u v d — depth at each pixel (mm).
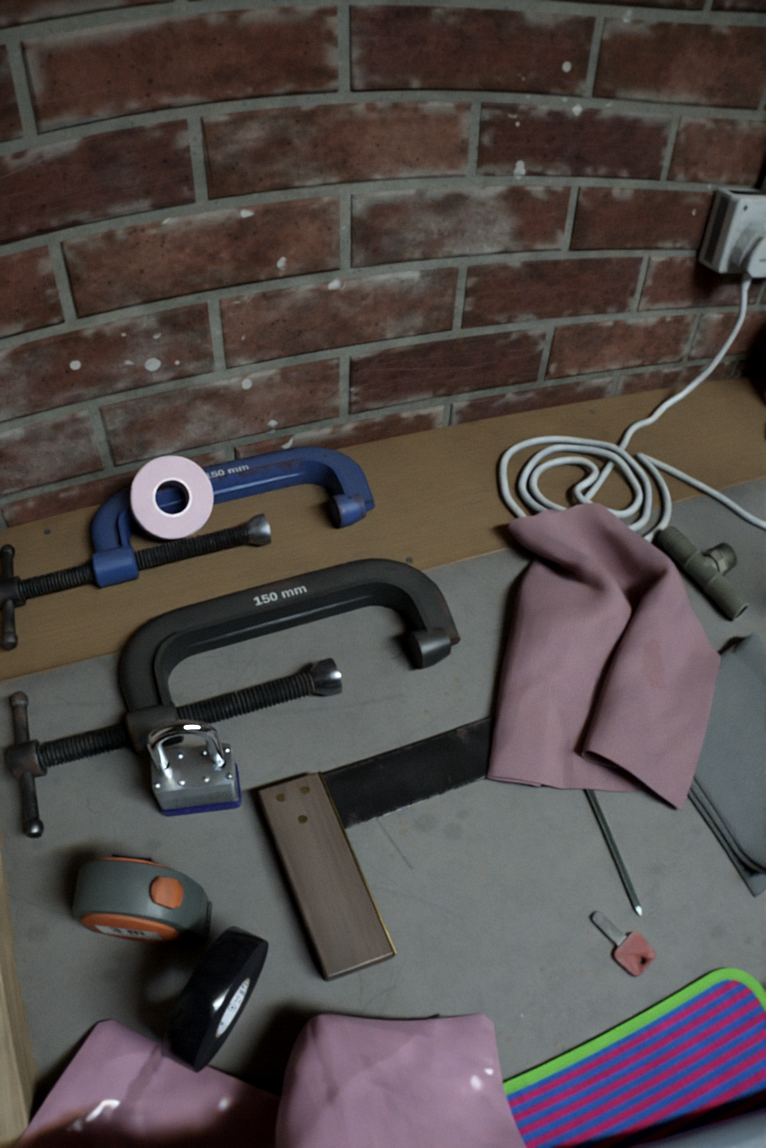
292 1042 327
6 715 478
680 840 384
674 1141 252
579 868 382
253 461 625
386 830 411
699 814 394
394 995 342
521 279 578
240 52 379
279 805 409
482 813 414
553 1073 298
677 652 471
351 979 350
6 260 442
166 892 328
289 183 463
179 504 603
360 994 344
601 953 344
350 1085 264
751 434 669
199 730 370
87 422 565
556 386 689
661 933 346
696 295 640
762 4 418
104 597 550
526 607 494
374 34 388
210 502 572
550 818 407
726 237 551
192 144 423
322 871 380
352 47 393
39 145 391
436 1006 335
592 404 704
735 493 602
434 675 486
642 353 683
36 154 393
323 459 622
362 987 347
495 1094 288
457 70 419
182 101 395
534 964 345
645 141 491
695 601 515
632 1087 286
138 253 471
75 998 345
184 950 366
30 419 548
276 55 386
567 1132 275
